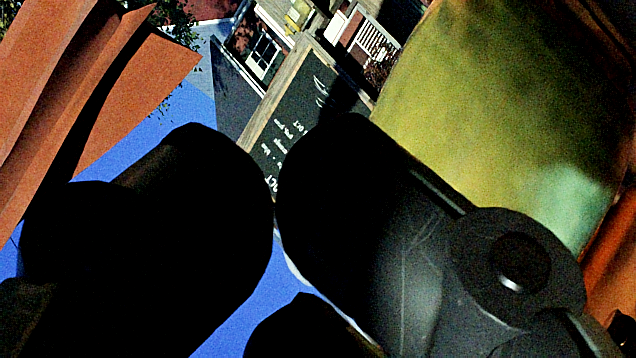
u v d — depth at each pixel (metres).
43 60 3.477
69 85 3.501
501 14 0.327
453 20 0.335
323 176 0.133
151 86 3.680
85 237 0.129
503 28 0.325
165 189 0.138
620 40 0.332
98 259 0.127
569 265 0.129
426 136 0.329
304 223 0.133
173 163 0.142
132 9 40.084
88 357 0.118
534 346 0.119
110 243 0.129
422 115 0.331
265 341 0.149
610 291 0.469
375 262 0.129
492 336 0.121
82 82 3.525
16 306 0.121
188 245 0.135
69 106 3.534
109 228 0.130
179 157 0.143
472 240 0.127
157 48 3.651
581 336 0.121
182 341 0.136
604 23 0.332
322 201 0.132
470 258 0.125
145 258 0.130
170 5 40.447
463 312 0.123
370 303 0.130
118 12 3.672
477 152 0.323
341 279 0.132
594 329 0.123
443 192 0.133
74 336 0.119
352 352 0.147
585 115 0.323
